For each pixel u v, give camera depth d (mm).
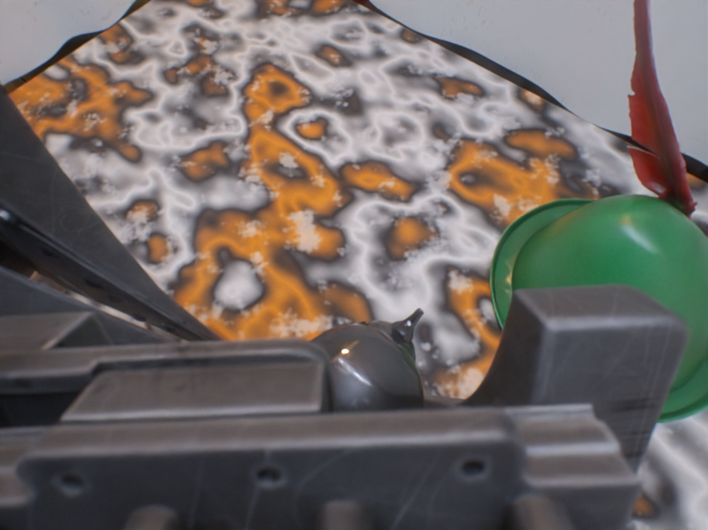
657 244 288
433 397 127
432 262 429
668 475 342
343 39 574
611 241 302
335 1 609
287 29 586
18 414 53
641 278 295
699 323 309
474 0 505
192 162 491
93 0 562
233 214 459
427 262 429
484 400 77
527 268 387
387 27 582
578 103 494
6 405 52
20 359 50
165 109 528
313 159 489
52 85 552
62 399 52
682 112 441
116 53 575
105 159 497
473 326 399
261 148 497
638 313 52
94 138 511
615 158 478
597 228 311
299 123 512
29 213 96
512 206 454
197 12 607
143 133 512
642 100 306
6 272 93
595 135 492
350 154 490
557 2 439
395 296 414
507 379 65
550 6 448
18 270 140
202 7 612
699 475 341
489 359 386
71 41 1541
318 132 506
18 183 92
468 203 457
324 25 588
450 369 383
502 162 480
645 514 331
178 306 136
